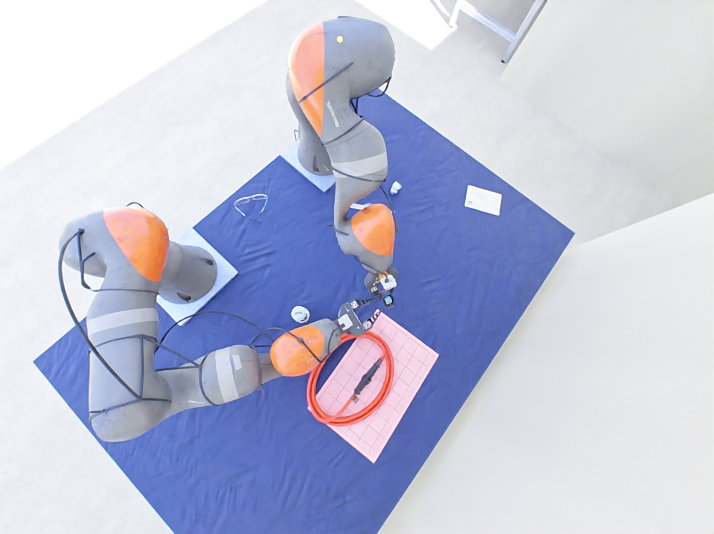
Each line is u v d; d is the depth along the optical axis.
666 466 0.479
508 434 0.836
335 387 0.977
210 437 0.908
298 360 0.701
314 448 0.920
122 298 0.615
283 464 0.901
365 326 0.861
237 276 1.069
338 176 0.619
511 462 0.755
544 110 2.429
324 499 0.881
